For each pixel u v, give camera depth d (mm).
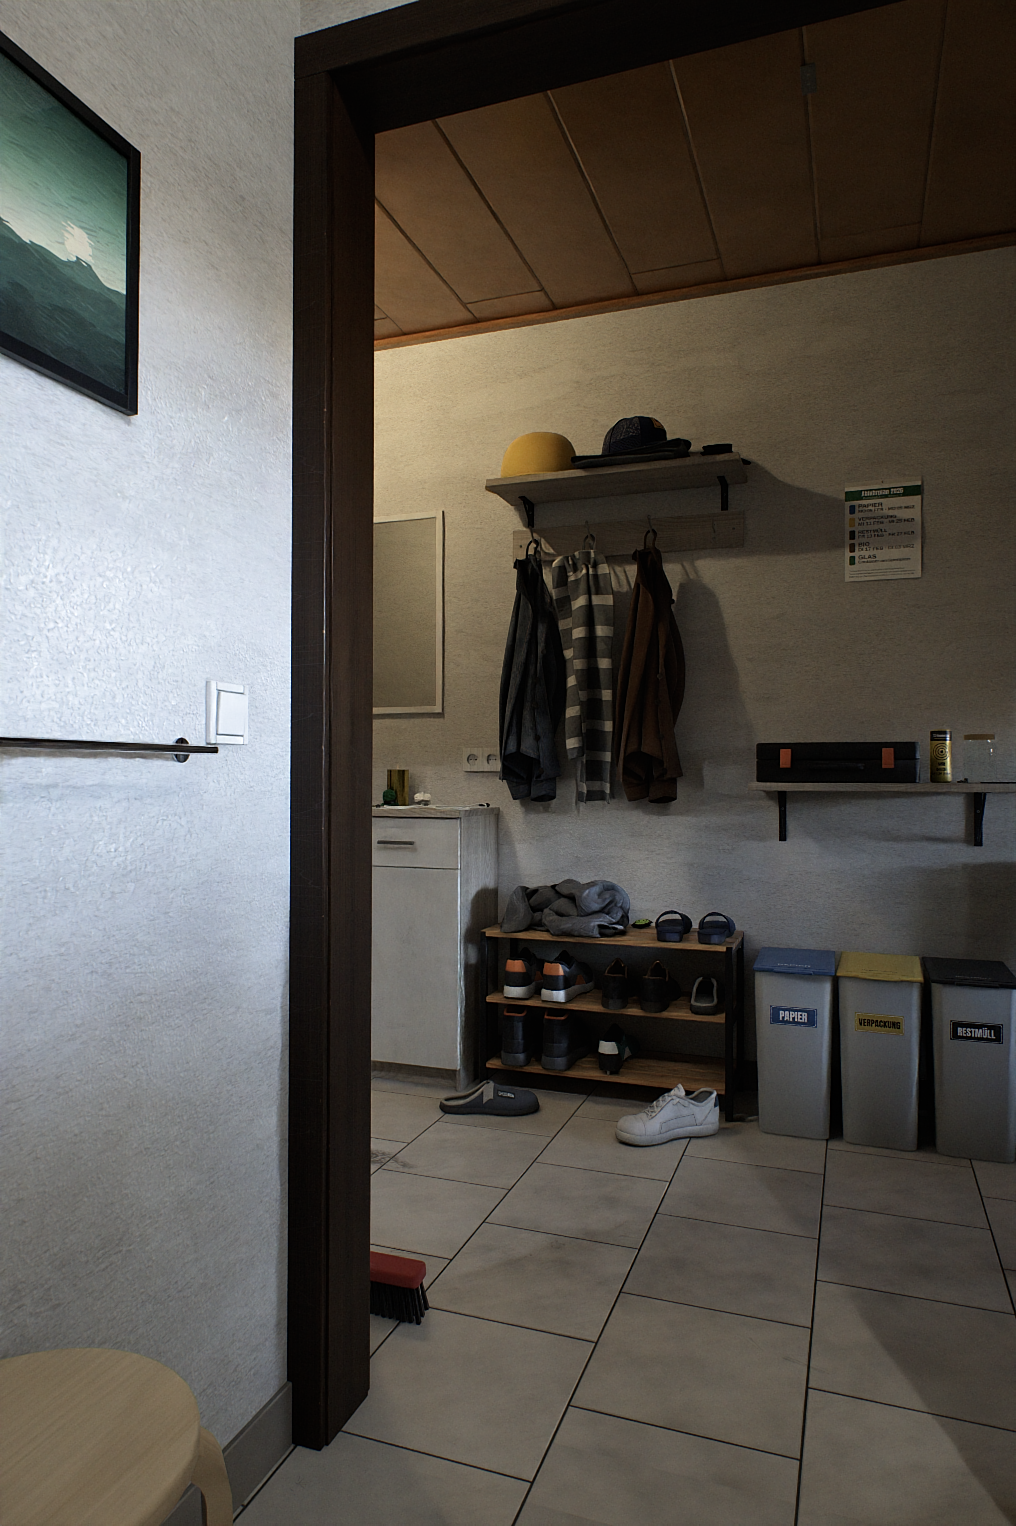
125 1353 862
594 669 3089
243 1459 1277
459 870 2924
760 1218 2098
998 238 2710
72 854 1012
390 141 2324
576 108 2207
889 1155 2447
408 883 2973
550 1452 1373
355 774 1461
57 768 993
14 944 942
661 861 3057
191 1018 1192
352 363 1454
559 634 3149
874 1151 2472
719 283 2976
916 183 2483
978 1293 1797
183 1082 1178
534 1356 1599
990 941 2732
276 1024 1367
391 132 2291
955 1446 1387
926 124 2257
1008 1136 2391
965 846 2757
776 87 2137
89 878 1034
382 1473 1331
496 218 2649
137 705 1104
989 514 2746
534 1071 2878
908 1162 2403
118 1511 677
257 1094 1323
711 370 3021
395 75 1397
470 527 3295
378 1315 1718
